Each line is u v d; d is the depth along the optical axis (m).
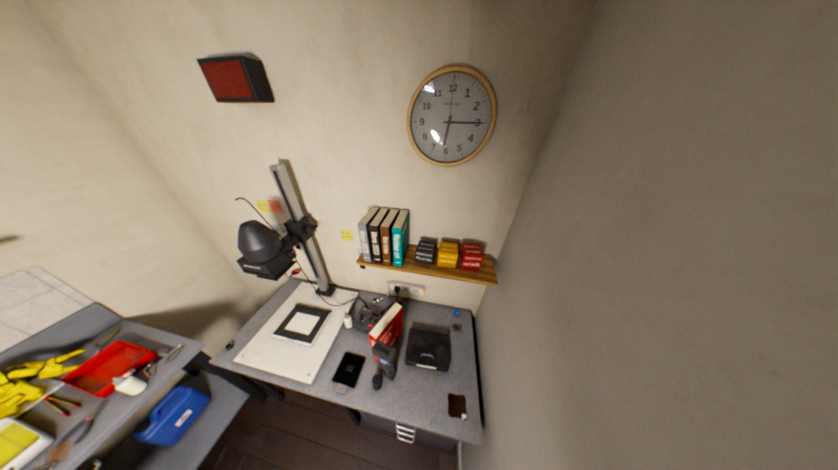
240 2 0.586
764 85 0.185
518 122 0.609
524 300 0.619
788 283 0.160
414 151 0.731
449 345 1.023
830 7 0.153
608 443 0.294
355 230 1.035
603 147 0.377
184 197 1.189
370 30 0.560
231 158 0.938
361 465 1.153
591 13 0.455
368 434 1.266
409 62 0.583
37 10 0.728
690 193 0.234
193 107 0.824
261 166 0.926
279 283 1.556
